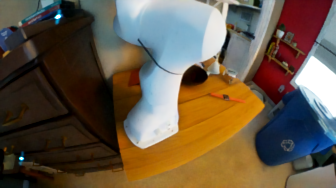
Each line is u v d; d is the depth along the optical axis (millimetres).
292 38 692
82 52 296
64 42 168
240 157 858
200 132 374
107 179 689
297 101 457
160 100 270
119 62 603
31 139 148
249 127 1124
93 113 306
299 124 394
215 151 949
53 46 120
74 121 202
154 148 328
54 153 249
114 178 712
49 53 111
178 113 435
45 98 123
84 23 244
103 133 339
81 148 300
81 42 276
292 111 495
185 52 146
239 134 1068
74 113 205
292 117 479
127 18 147
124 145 326
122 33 187
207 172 793
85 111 251
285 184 440
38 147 184
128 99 479
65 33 140
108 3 343
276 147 598
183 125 396
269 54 1184
